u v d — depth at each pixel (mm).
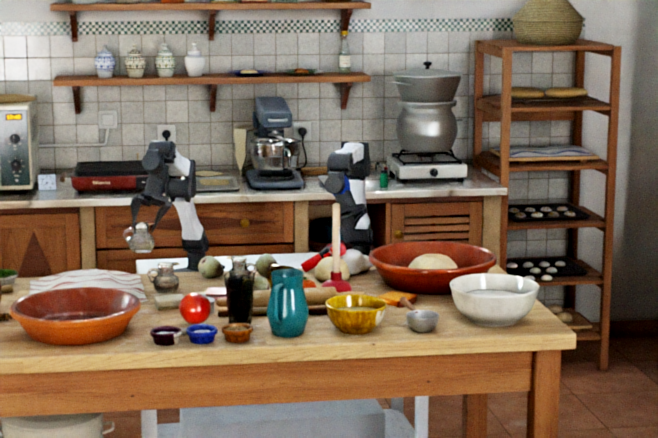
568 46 5546
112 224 5302
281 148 5391
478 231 5526
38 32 5684
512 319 3566
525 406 5389
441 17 5930
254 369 3460
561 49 5532
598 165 5664
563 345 3524
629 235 6274
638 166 6211
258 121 5659
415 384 3534
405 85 5552
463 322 3629
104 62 5590
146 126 5833
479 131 6022
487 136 6070
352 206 4145
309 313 3699
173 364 3377
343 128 5964
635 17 6062
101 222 5286
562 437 5046
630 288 6330
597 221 5758
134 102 5804
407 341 3459
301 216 5399
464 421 4377
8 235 5251
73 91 5597
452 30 5946
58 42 5705
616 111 5616
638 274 6321
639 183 6228
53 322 3359
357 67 5917
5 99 5374
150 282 4067
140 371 3416
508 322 3580
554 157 5701
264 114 5361
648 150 6202
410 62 5948
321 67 5894
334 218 3894
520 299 3535
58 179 5666
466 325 3600
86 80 5542
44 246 5280
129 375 3414
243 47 5825
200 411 4615
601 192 6210
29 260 5277
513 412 5319
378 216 5632
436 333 3525
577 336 5818
